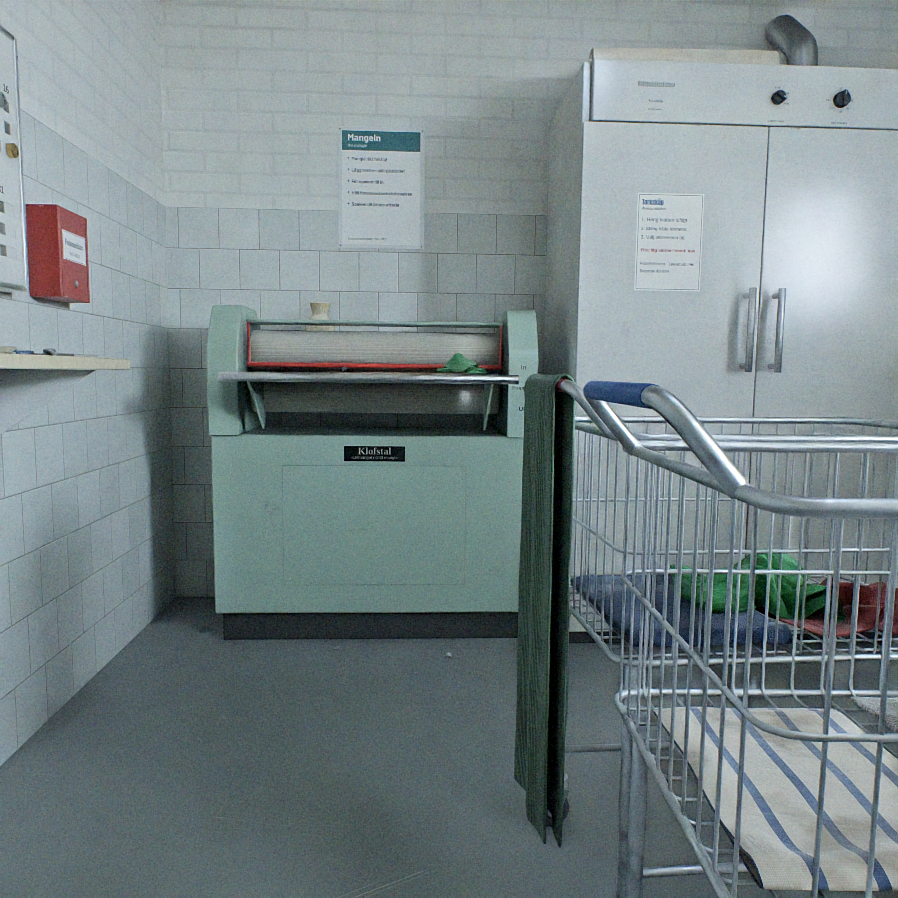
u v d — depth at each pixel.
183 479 2.988
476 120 2.899
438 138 2.899
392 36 2.850
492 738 1.892
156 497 2.789
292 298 2.933
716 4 2.897
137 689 2.156
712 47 2.914
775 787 0.740
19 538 1.810
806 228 2.383
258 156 2.873
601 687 2.208
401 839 1.478
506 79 2.888
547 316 2.908
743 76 2.322
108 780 1.678
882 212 2.390
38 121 1.890
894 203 2.389
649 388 0.589
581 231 2.349
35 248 1.836
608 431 1.095
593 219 2.347
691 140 2.336
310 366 2.498
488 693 2.158
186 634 2.609
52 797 1.609
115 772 1.711
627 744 1.109
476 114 2.897
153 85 2.742
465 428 2.844
